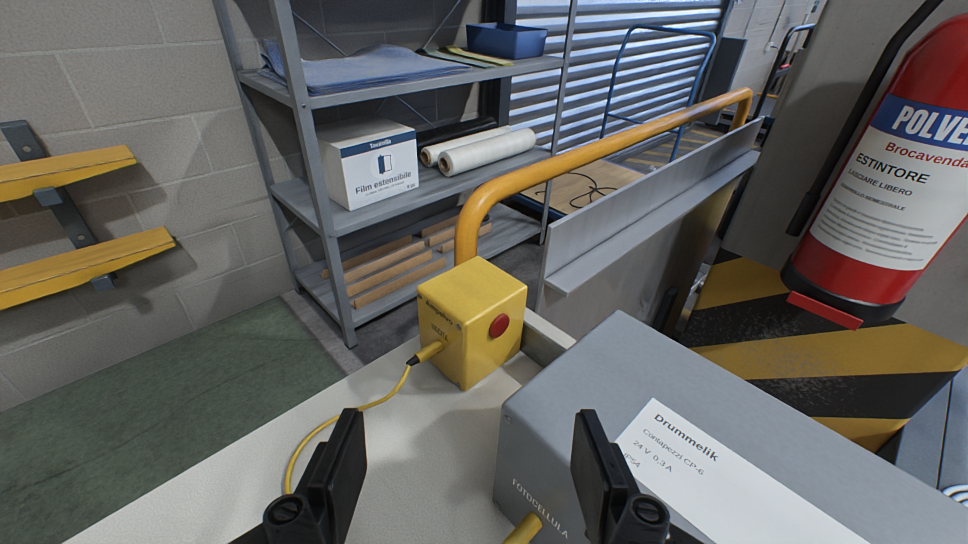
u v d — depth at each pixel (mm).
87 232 1247
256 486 316
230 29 1292
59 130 1147
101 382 1440
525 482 258
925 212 510
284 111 1526
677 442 226
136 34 1168
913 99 485
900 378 728
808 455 222
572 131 2703
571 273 572
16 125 1055
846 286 593
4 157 1098
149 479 1177
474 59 1636
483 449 347
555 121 1905
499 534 295
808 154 702
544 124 2469
